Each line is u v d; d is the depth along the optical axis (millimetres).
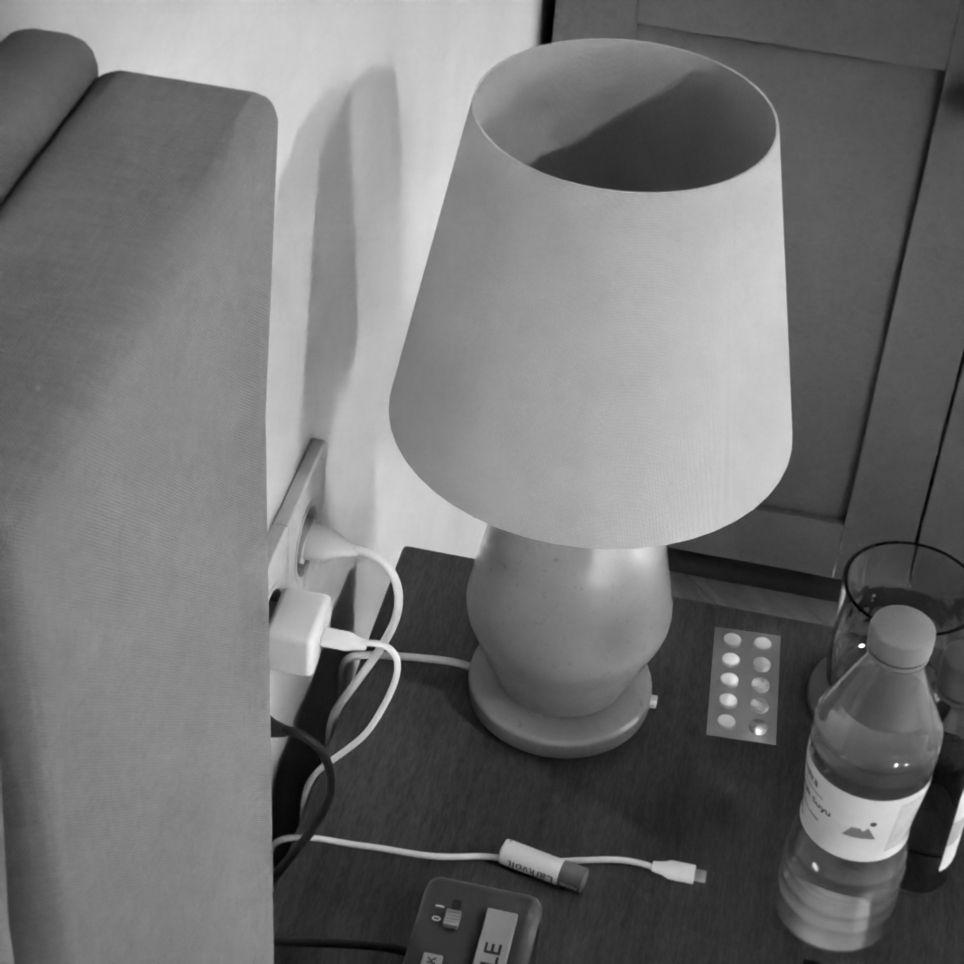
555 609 1132
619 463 1003
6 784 504
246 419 655
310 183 1042
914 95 1724
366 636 1448
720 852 1159
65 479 475
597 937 1108
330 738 1233
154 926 642
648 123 1089
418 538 1603
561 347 977
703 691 1257
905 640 988
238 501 671
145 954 639
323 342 1139
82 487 491
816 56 1721
